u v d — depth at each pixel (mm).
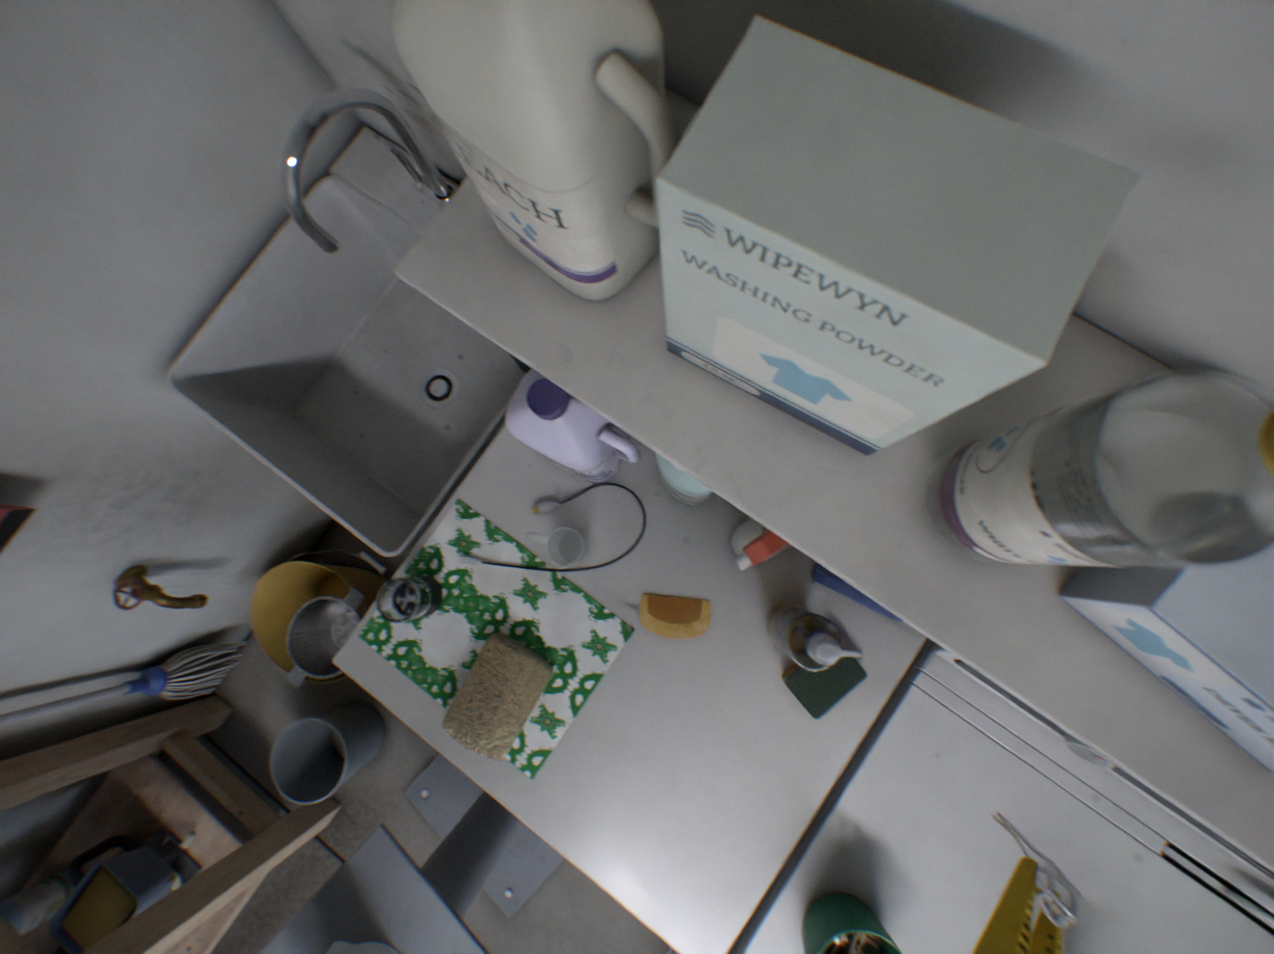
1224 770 388
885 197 240
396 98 915
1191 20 258
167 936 1156
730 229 255
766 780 822
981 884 780
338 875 969
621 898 813
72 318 910
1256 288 344
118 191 864
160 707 1688
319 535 1875
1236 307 362
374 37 775
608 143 316
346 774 1547
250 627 1845
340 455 1337
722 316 344
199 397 1100
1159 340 419
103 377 1003
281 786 1540
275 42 927
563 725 855
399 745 1764
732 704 842
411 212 1082
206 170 950
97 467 1090
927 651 844
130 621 1390
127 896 1338
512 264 490
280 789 1531
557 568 894
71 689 1356
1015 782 796
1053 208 234
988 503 336
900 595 422
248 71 918
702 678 851
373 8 707
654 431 457
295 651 1574
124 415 1075
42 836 1575
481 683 834
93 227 863
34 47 705
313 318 1271
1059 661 407
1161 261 366
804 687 807
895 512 432
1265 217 308
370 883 963
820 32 373
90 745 1410
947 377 271
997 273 231
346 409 1363
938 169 240
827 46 254
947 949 771
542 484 917
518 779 850
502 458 929
